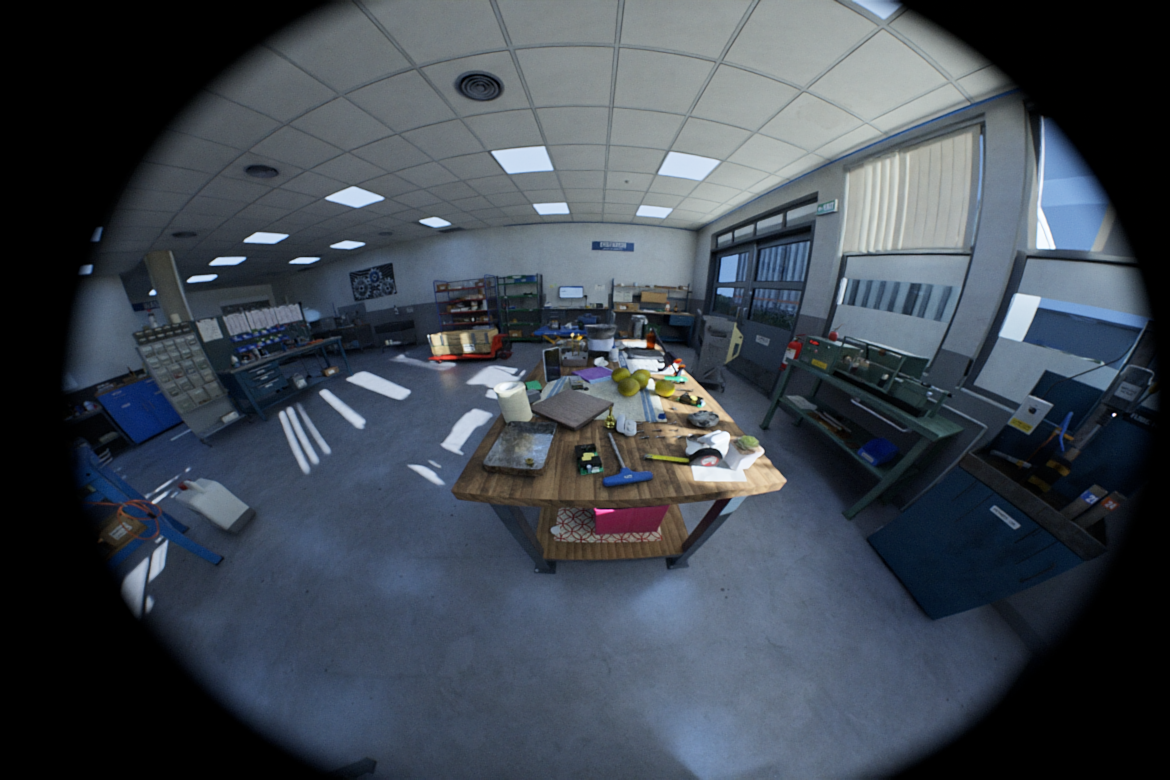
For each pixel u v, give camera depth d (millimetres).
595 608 670
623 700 306
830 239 1420
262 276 2568
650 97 750
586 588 761
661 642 522
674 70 487
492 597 666
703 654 456
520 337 5023
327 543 653
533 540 666
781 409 2402
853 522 933
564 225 4059
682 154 1479
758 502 1214
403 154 1045
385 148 879
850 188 1024
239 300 2542
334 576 516
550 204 3002
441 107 641
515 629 546
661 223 3978
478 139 1124
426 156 1183
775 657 386
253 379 1312
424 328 5011
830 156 942
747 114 768
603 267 4621
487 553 876
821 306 1740
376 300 4427
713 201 2574
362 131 591
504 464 501
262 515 597
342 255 3434
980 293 467
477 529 1001
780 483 454
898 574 521
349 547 686
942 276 690
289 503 763
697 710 250
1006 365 423
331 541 674
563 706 277
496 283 4634
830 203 1234
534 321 5064
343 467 1201
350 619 374
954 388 691
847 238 1277
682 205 2897
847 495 1144
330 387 2547
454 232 3868
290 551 512
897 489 926
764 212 2182
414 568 706
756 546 924
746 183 1852
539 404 750
